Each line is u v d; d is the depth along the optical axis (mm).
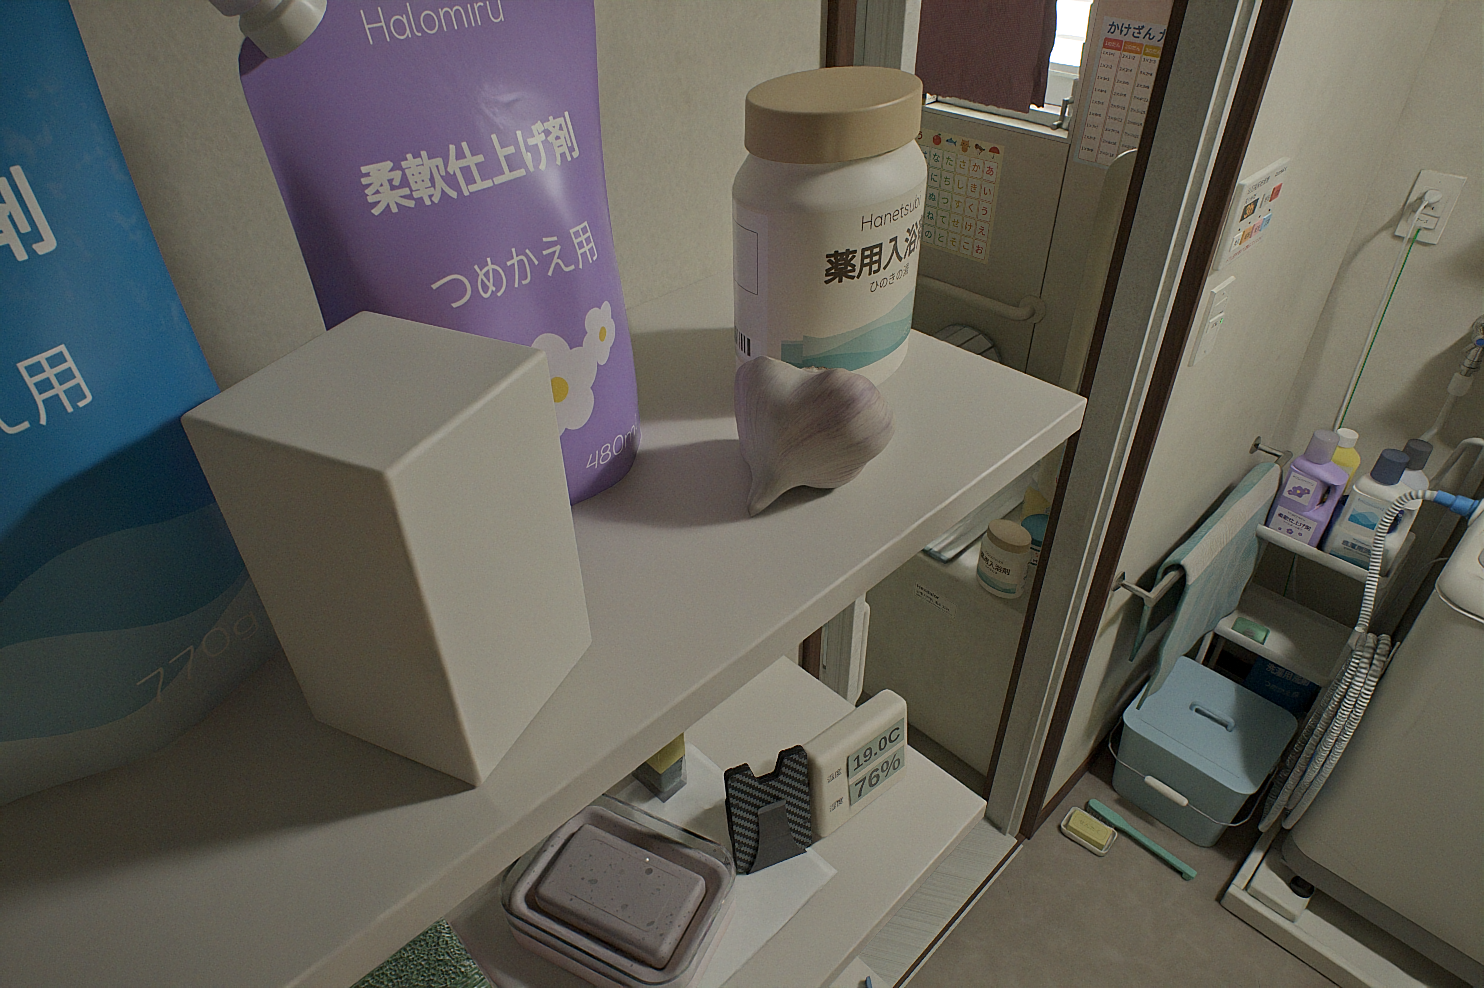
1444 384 1756
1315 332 1880
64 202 229
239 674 304
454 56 290
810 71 419
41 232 226
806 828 608
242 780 276
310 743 287
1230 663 2358
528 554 266
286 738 288
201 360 277
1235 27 1047
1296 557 2036
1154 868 1945
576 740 287
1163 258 1209
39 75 221
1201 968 1779
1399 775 1572
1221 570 1769
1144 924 1849
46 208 226
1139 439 1384
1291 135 1248
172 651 271
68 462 230
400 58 279
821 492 388
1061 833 2013
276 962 232
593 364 344
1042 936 1831
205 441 225
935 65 1766
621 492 389
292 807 268
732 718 707
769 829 593
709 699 313
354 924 240
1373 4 1257
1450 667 1433
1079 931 1839
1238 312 1431
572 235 325
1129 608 1767
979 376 465
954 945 1819
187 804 269
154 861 255
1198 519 1866
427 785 274
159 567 256
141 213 249
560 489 274
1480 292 1654
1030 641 1706
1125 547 1552
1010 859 1964
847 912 583
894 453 411
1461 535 1849
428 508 219
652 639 321
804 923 577
